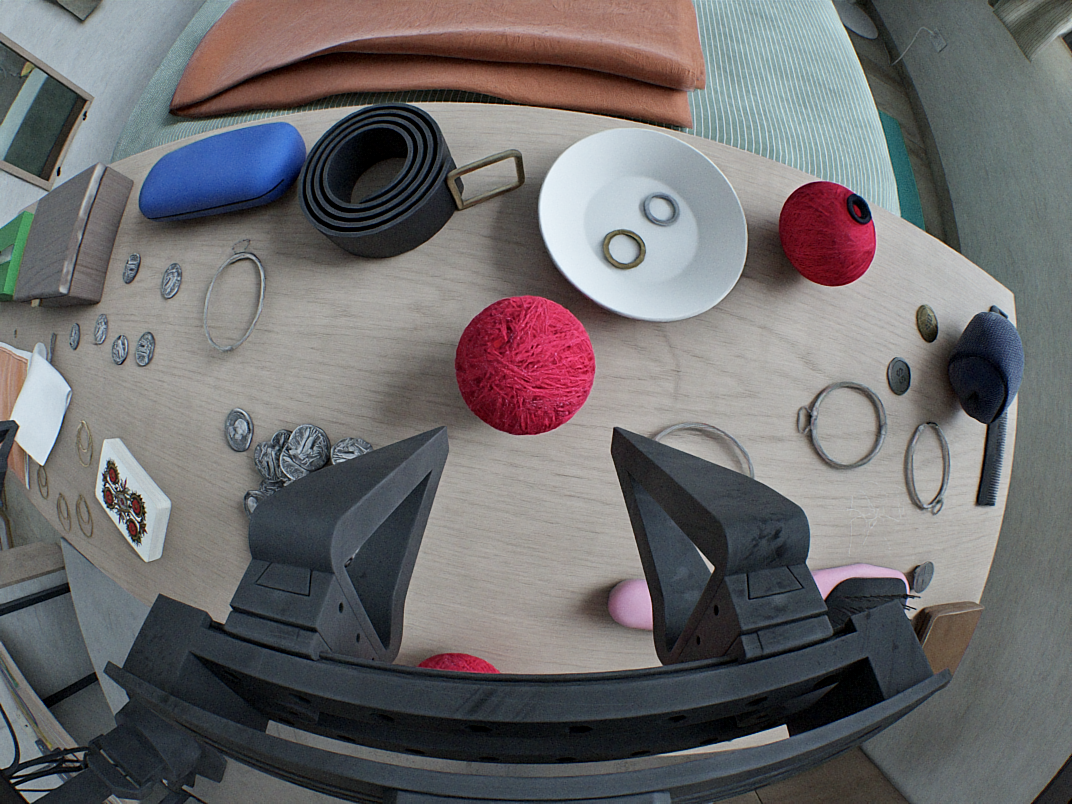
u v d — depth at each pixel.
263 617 0.060
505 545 0.220
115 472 0.216
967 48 0.475
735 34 0.414
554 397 0.166
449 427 0.223
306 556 0.069
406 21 0.388
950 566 0.205
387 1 0.391
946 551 0.206
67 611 0.837
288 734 0.317
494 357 0.163
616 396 0.220
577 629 0.217
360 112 0.195
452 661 0.190
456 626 0.220
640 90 0.395
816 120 0.393
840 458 0.214
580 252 0.210
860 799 0.537
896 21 0.806
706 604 0.075
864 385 0.210
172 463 0.230
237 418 0.225
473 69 0.398
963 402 0.193
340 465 0.099
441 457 0.139
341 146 0.195
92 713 0.670
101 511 0.233
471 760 0.066
